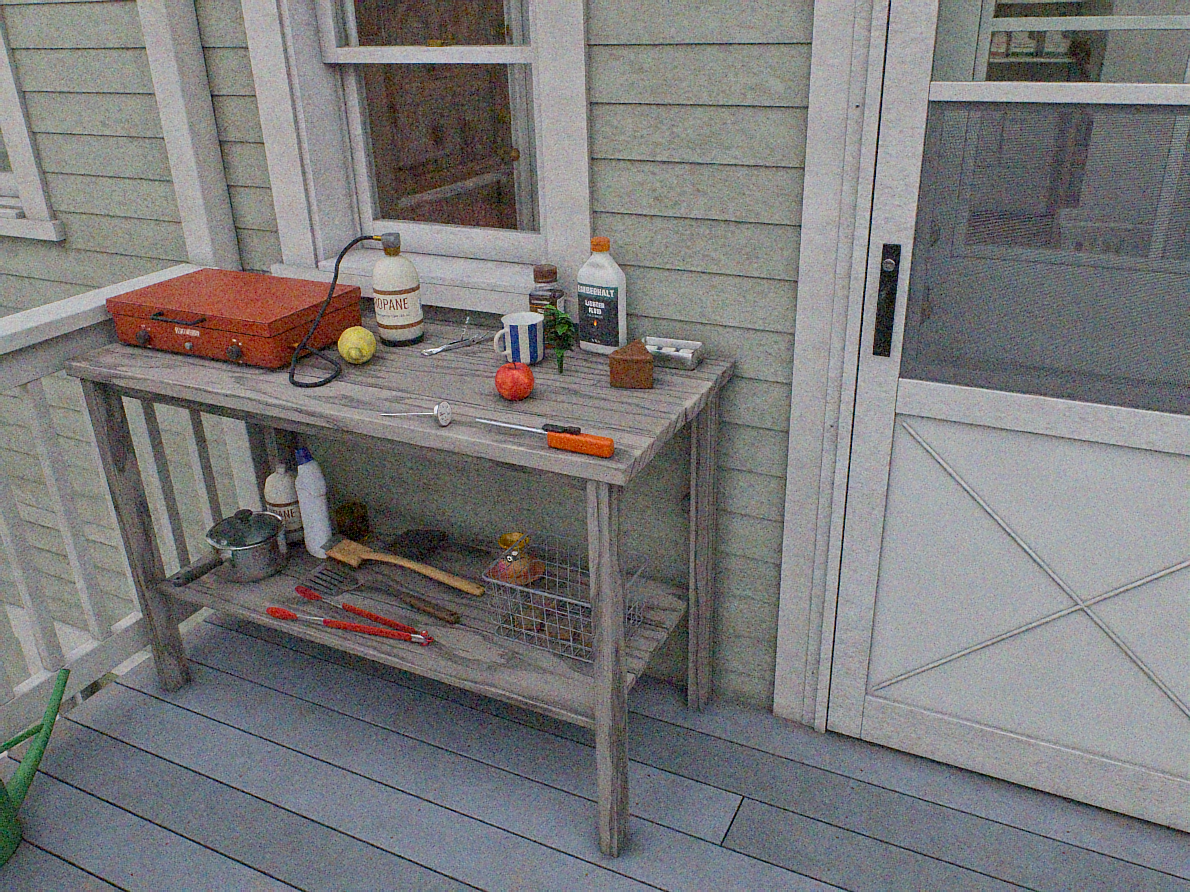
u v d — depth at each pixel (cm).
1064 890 180.8
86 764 218.0
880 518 194.1
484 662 199.2
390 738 223.0
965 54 172.8
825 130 171.5
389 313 205.6
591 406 175.6
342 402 180.6
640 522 224.3
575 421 170.2
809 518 202.7
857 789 205.0
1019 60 667.9
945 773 208.5
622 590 169.4
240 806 205.3
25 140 265.1
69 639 358.0
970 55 172.5
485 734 223.4
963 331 173.4
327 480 266.2
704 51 177.2
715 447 203.8
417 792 207.6
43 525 340.3
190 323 195.8
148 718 231.6
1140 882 182.0
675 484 216.0
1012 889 181.3
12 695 213.4
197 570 215.2
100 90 247.3
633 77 184.7
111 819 202.9
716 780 208.4
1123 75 567.6
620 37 182.7
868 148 168.0
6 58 256.1
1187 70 160.0
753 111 177.4
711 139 182.6
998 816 197.3
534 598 214.7
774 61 172.4
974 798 201.9
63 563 343.4
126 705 236.1
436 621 212.8
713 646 228.9
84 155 259.3
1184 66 553.2
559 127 193.7
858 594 203.0
